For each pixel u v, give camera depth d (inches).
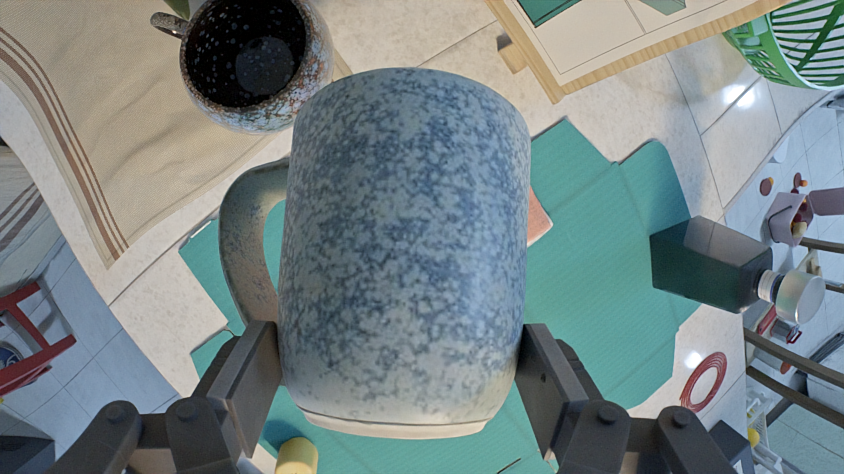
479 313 3.66
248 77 10.55
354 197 3.80
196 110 10.80
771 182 57.47
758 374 57.28
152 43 10.02
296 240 4.09
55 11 8.98
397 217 3.67
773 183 57.43
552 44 10.81
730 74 13.40
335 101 4.24
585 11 9.35
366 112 4.03
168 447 2.53
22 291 39.12
